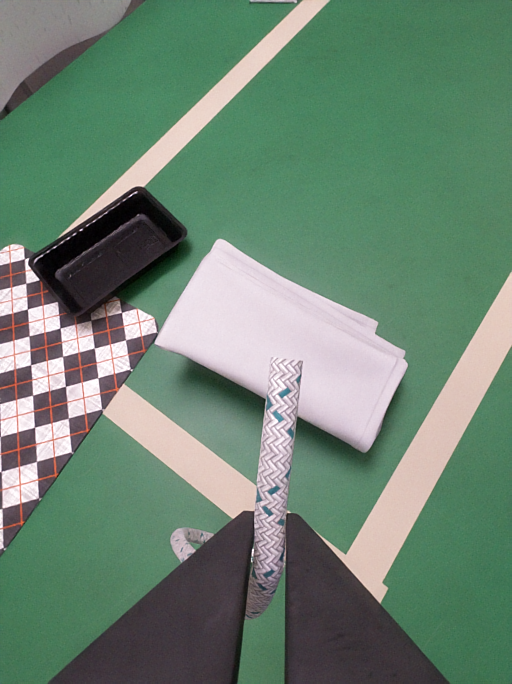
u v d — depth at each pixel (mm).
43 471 460
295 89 663
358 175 593
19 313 535
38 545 435
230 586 119
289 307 427
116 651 97
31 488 454
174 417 478
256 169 607
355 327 452
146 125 650
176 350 413
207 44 713
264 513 143
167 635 102
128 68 700
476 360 485
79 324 525
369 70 670
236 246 559
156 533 433
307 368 417
